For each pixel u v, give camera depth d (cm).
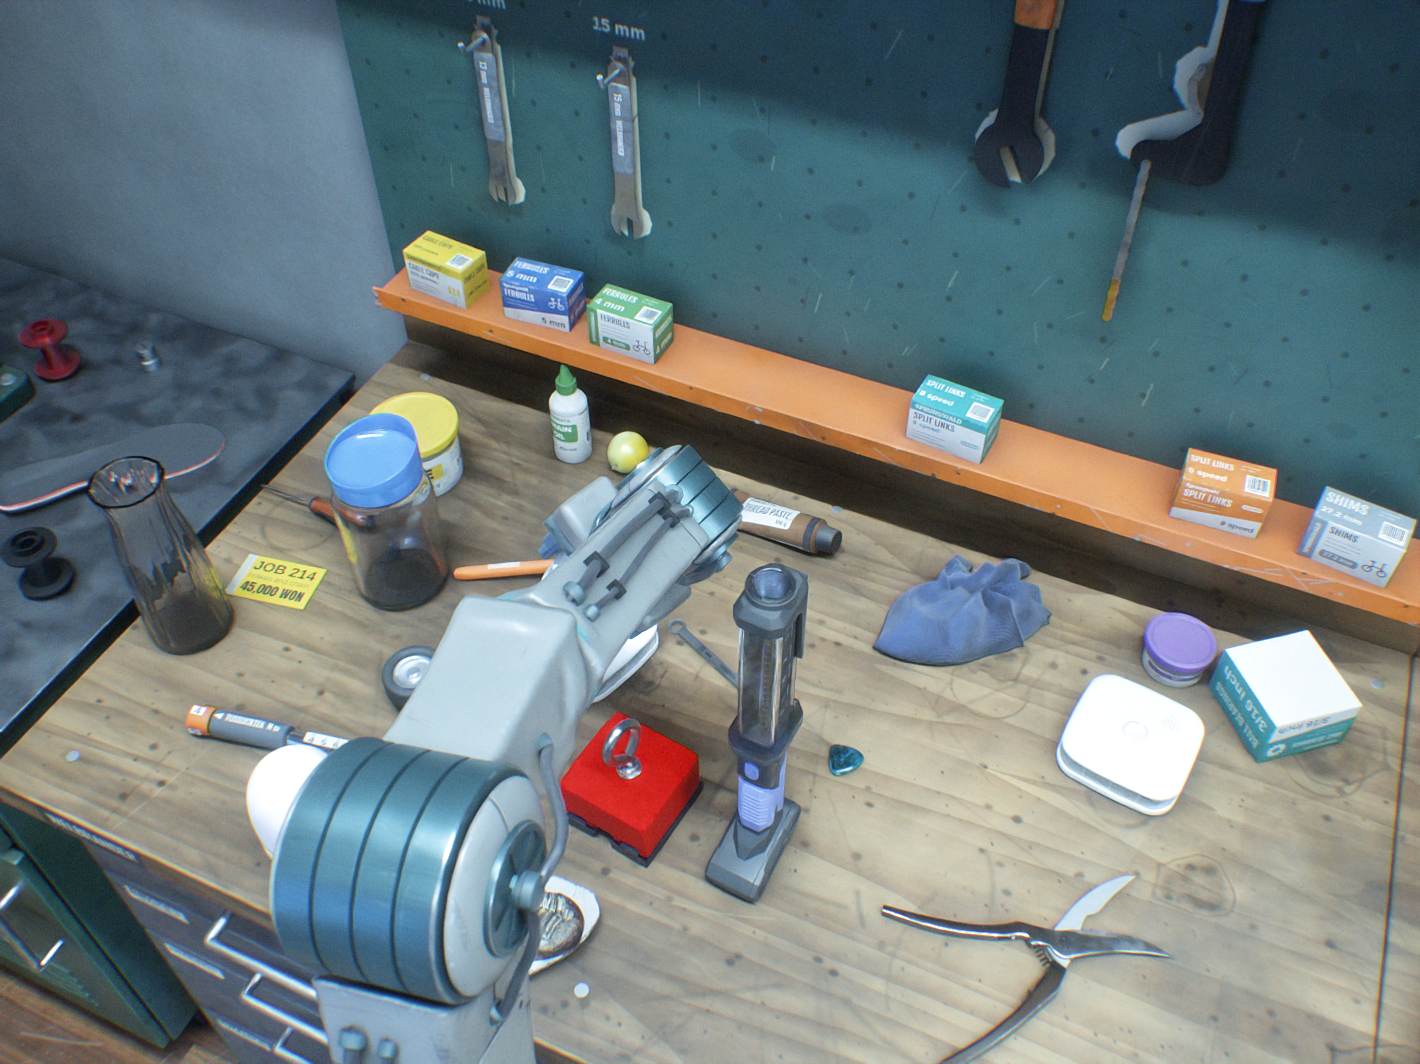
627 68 120.9
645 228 133.3
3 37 159.2
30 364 172.8
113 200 172.1
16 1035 191.1
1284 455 119.5
